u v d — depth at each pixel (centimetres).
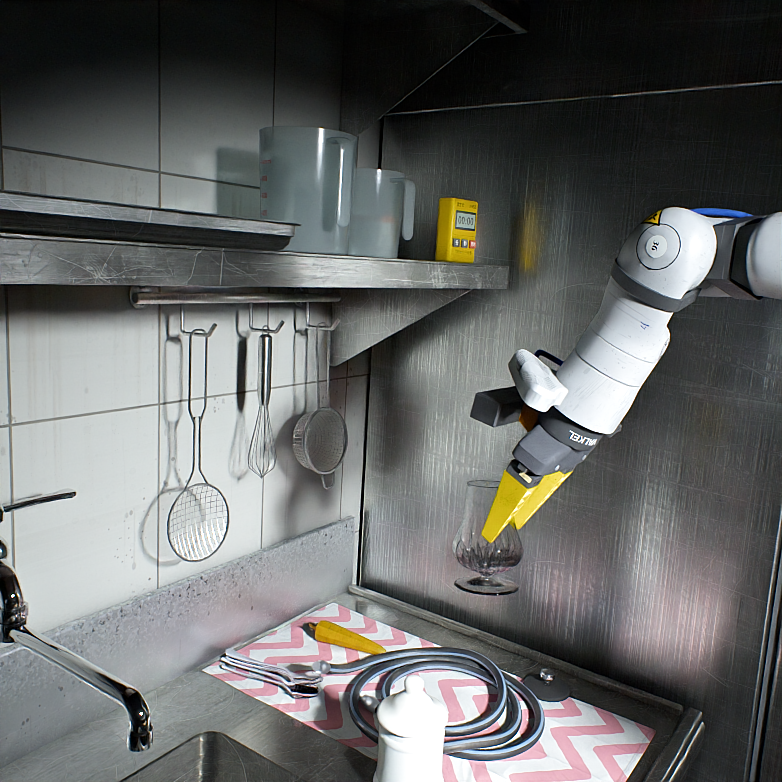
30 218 57.7
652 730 103.5
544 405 67.7
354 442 138.8
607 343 67.6
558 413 71.5
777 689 103.4
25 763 90.3
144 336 98.4
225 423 112.1
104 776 88.7
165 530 105.8
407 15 113.5
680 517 108.0
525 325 118.6
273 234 78.1
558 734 101.3
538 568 121.8
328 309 127.4
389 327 121.3
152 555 104.6
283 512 125.5
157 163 96.3
